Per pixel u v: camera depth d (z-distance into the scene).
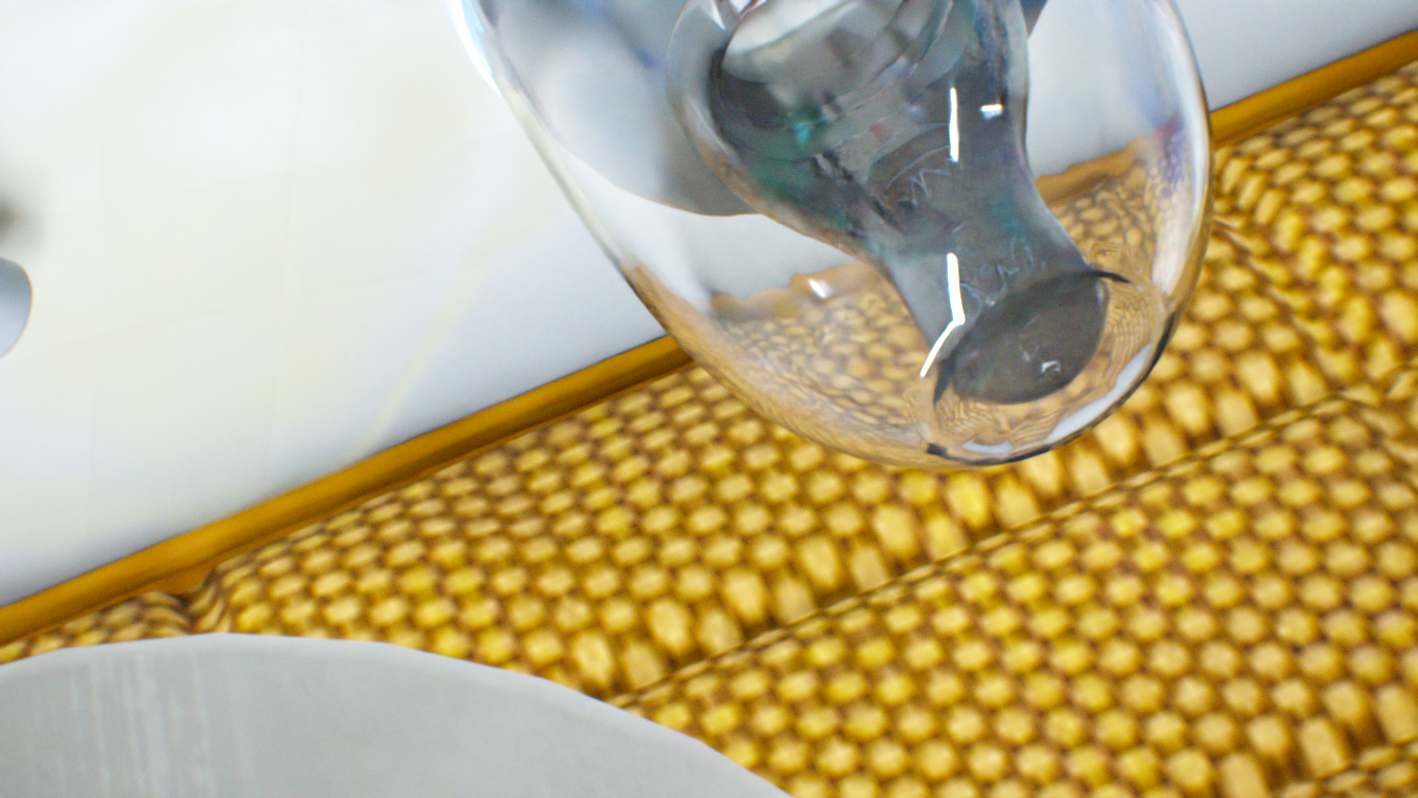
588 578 0.372
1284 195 0.394
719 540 0.373
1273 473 0.368
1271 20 0.405
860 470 0.376
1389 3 0.411
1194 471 0.370
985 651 0.359
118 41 0.338
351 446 0.393
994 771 0.349
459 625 0.370
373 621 0.372
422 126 0.361
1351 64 0.414
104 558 0.390
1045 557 0.365
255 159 0.356
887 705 0.356
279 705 0.086
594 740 0.086
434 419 0.395
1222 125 0.411
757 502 0.375
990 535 0.372
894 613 0.363
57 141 0.343
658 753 0.086
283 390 0.381
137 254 0.358
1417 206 0.389
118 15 0.336
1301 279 0.388
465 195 0.372
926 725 0.354
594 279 0.390
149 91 0.343
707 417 0.385
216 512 0.392
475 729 0.086
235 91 0.348
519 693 0.086
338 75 0.351
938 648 0.360
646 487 0.379
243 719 0.086
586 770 0.086
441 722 0.086
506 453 0.389
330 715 0.086
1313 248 0.388
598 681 0.365
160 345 0.368
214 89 0.347
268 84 0.350
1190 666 0.354
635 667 0.366
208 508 0.391
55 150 0.343
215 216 0.358
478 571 0.374
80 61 0.338
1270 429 0.374
